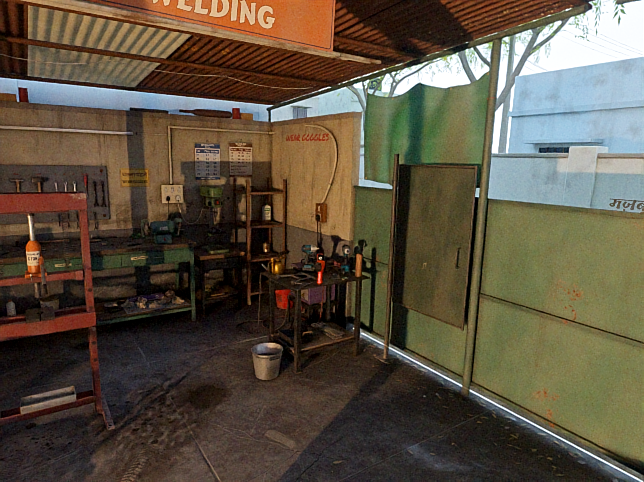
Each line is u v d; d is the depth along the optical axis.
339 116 4.358
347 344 3.890
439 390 3.407
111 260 4.159
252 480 2.402
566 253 2.670
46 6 2.124
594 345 2.579
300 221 5.157
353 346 3.976
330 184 4.531
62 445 2.651
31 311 2.739
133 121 4.662
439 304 3.358
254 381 3.473
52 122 4.264
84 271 2.776
